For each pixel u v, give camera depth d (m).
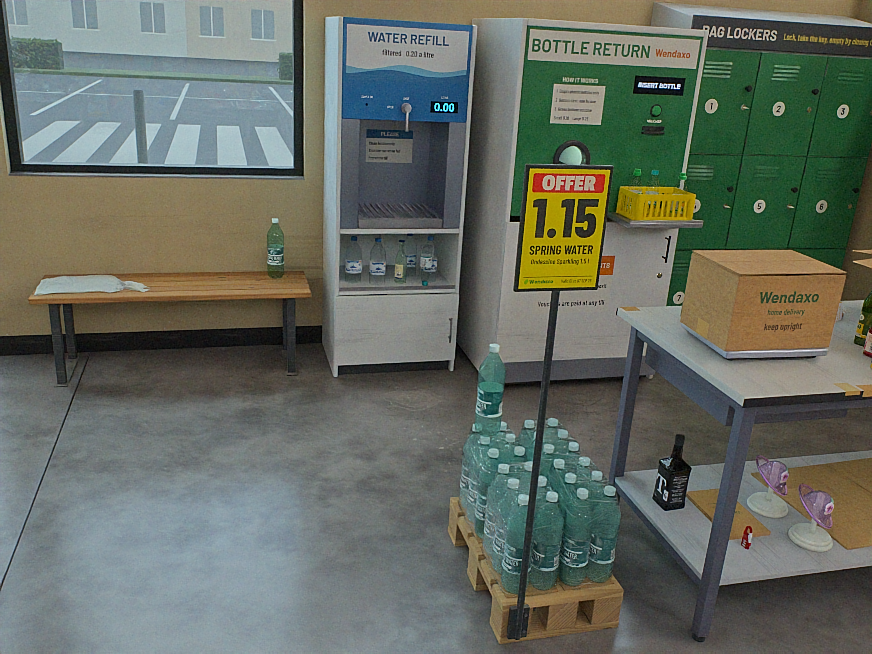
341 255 4.504
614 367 4.290
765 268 2.349
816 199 4.665
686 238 4.535
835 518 2.790
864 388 2.256
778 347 2.398
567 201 1.963
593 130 3.818
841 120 4.525
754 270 2.320
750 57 4.252
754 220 4.607
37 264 4.134
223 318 4.480
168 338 4.438
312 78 4.160
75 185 4.050
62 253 4.146
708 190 4.464
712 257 2.439
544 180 1.929
